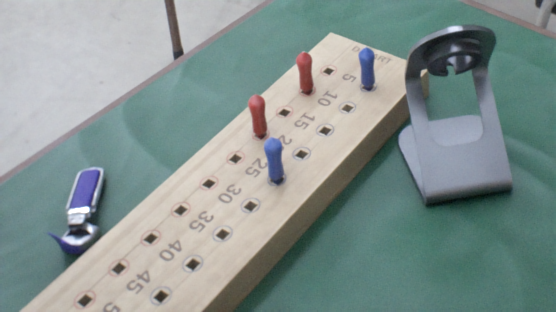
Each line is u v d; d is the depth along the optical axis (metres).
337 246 0.536
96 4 2.271
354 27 0.720
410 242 0.533
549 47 0.674
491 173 0.553
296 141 0.584
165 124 0.645
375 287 0.509
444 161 0.556
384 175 0.581
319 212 0.556
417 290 0.504
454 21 0.713
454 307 0.493
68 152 0.630
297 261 0.530
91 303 0.493
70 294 0.499
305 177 0.556
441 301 0.497
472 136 0.597
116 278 0.505
